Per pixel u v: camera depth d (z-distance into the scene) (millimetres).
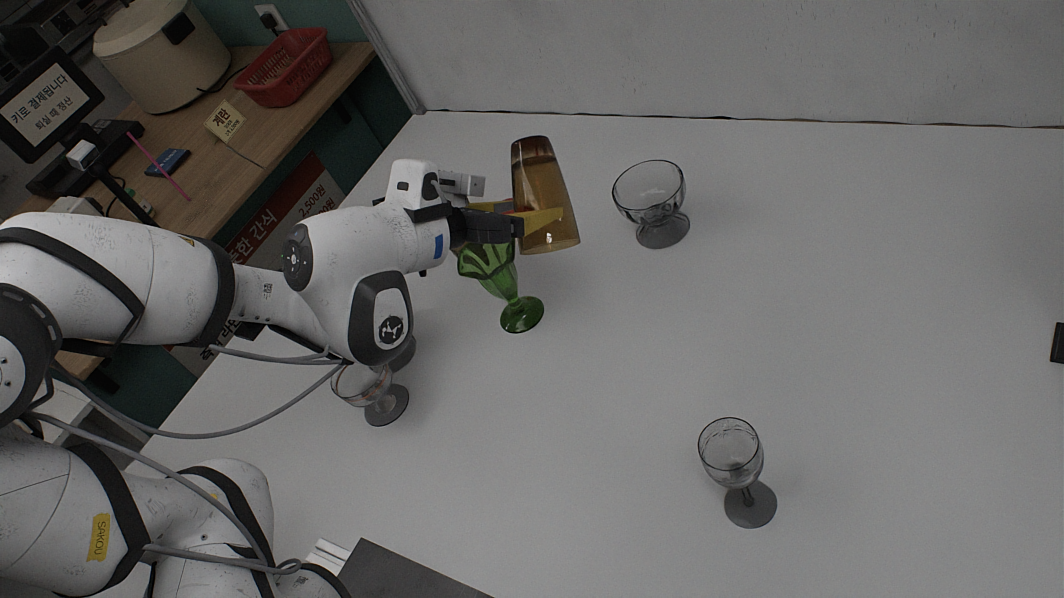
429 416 1356
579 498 1151
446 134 1928
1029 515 928
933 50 1284
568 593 1064
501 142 1822
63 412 1664
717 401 1176
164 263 700
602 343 1326
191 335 741
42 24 3209
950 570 920
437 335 1479
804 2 1321
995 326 1098
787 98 1493
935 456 1011
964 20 1222
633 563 1059
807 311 1223
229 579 752
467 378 1382
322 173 2390
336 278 835
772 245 1335
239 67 2394
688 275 1357
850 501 1011
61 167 2200
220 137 2075
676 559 1042
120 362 1966
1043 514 923
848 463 1045
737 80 1509
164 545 773
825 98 1448
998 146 1302
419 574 1109
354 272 846
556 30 1627
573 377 1301
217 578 748
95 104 2220
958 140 1341
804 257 1294
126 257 677
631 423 1203
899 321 1156
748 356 1208
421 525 1217
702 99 1588
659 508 1097
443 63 1871
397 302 874
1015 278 1135
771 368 1180
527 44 1695
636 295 1369
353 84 2392
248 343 1665
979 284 1149
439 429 1329
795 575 976
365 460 1342
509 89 1833
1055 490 936
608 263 1444
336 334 865
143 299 686
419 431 1342
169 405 2092
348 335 860
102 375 1919
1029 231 1177
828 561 973
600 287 1412
